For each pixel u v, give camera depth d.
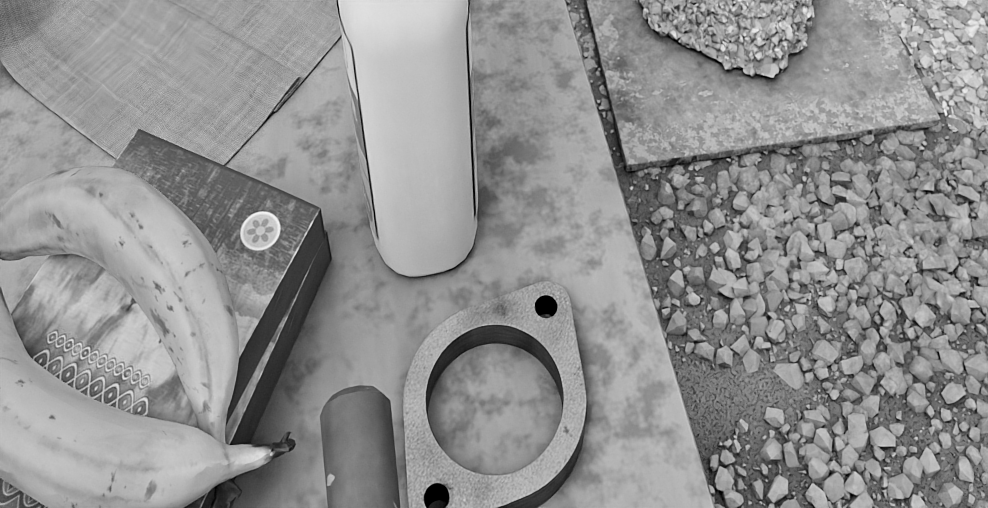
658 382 0.448
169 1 0.593
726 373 1.086
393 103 0.409
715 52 1.319
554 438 0.419
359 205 0.509
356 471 0.342
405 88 0.404
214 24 0.588
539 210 0.506
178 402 0.402
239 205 0.458
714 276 1.146
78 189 0.400
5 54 0.565
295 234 0.451
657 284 1.154
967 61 1.336
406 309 0.472
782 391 1.072
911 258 1.169
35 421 0.351
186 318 0.379
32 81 0.562
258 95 0.551
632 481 0.421
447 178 0.442
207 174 0.468
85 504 0.349
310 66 0.566
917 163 1.251
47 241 0.414
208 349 0.382
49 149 0.534
